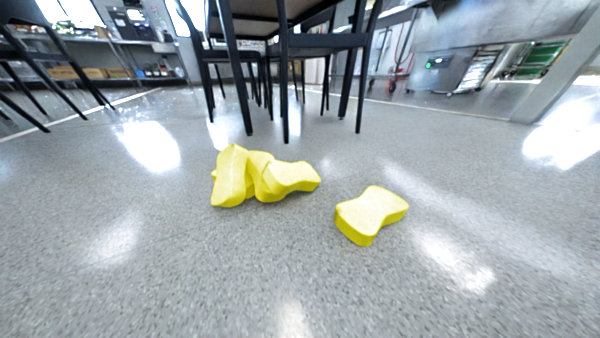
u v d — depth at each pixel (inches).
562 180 20.26
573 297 10.52
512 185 19.70
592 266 12.02
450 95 69.43
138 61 163.18
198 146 32.89
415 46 75.25
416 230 14.68
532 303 10.28
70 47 143.82
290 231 14.86
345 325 9.46
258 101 66.37
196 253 13.40
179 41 167.42
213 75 175.47
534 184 19.75
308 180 17.58
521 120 37.31
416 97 73.59
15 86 143.12
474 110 49.69
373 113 52.12
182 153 30.18
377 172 22.85
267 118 51.24
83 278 12.22
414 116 47.04
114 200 19.44
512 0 51.22
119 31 137.66
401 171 22.89
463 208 16.80
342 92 43.28
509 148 27.80
